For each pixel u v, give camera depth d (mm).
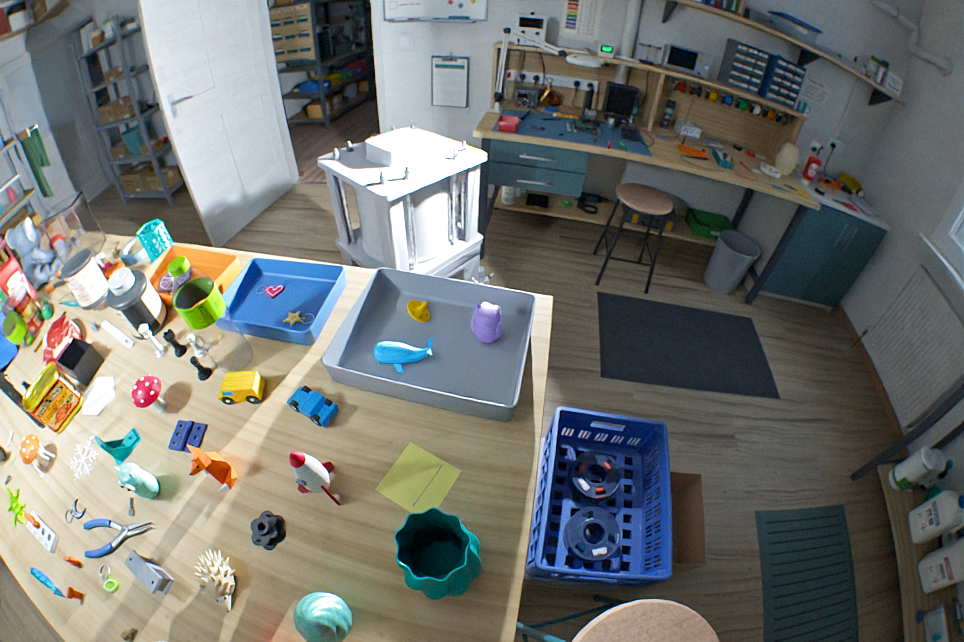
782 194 1460
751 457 1323
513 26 1760
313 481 346
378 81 2080
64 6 1303
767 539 1057
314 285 643
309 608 250
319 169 2995
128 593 240
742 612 875
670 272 2191
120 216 2503
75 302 551
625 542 803
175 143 1578
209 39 1510
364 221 1255
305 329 569
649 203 1735
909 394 1211
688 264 2268
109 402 423
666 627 463
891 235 1538
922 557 669
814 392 1557
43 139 1900
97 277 524
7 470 264
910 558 691
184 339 534
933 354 1079
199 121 1691
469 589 331
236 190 2180
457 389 510
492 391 511
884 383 1423
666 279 2139
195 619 251
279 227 2339
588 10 1624
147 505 332
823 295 1915
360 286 651
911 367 1233
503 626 303
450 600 321
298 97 3515
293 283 644
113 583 239
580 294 1998
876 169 1639
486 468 434
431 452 445
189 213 2488
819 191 1536
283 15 2833
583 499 886
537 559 651
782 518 1109
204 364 504
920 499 863
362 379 472
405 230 1232
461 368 536
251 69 1936
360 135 3602
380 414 478
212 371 497
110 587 233
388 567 341
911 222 1354
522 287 2012
